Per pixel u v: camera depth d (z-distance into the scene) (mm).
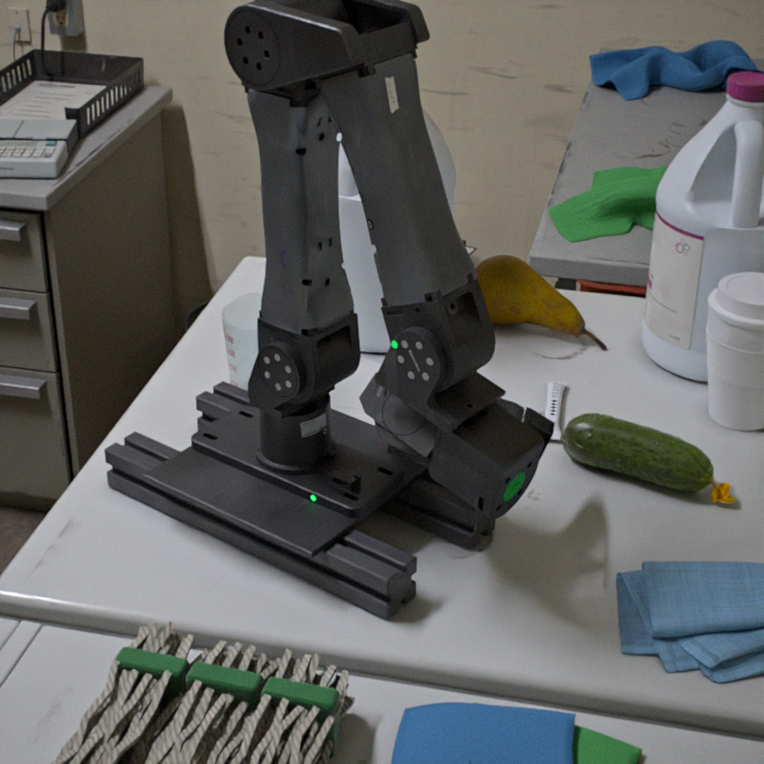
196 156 3174
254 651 1032
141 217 3028
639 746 1010
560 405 1411
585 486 1298
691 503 1276
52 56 3068
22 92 3000
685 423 1397
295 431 1187
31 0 3083
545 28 2862
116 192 2879
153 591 1158
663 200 1421
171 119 3144
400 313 1047
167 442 1356
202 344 1530
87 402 2863
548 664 1085
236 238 3251
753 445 1363
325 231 1107
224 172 3178
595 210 2039
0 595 1154
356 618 1130
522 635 1114
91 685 1059
